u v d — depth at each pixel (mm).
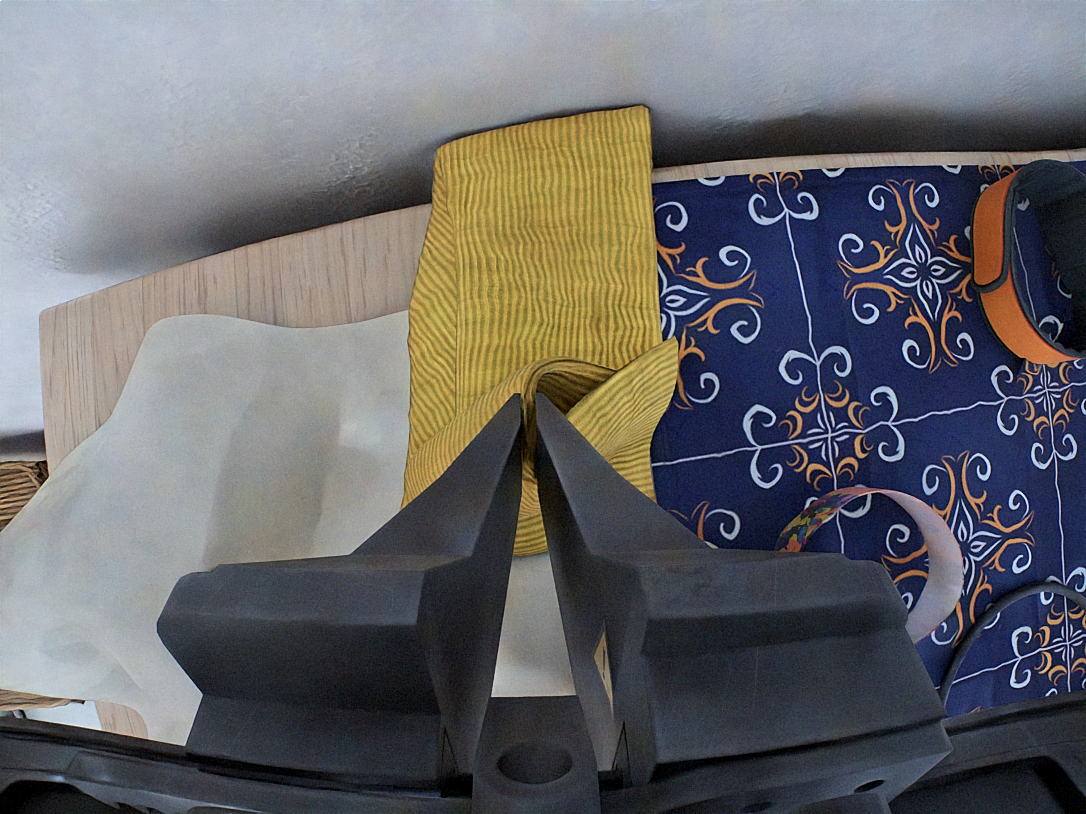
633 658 54
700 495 190
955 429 188
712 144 227
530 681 111
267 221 232
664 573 52
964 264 189
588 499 85
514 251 180
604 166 185
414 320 174
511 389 132
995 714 60
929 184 191
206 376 165
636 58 161
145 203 186
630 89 179
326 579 51
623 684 60
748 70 171
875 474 188
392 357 190
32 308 249
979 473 187
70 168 148
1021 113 200
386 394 192
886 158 192
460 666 70
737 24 145
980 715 60
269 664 52
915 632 171
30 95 113
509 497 103
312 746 53
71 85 114
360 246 197
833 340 190
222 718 55
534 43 148
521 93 174
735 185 193
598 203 187
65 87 114
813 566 52
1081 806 51
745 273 192
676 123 206
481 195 186
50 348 201
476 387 173
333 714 57
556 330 178
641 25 144
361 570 52
